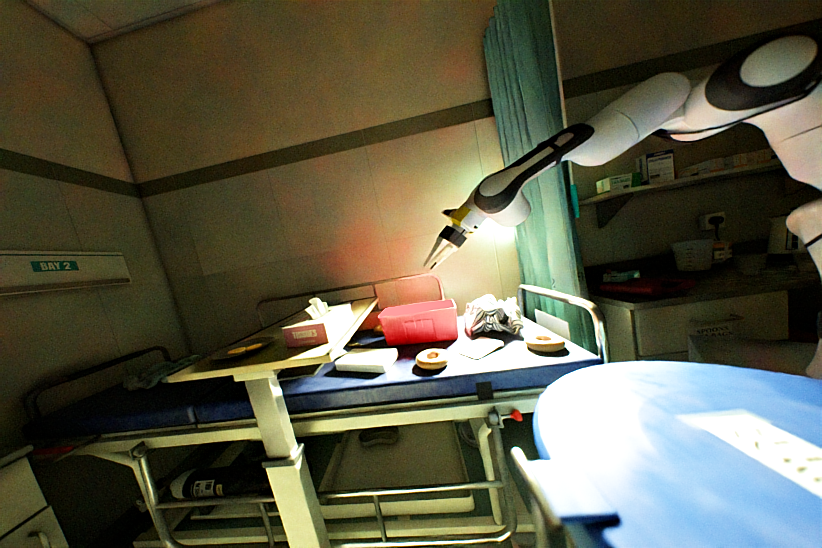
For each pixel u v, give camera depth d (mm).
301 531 566
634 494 221
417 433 1111
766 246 1152
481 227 1275
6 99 997
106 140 1323
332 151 1291
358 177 1297
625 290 904
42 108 1098
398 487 617
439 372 647
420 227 1304
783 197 1131
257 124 1313
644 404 320
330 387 670
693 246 1195
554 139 485
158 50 1307
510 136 1013
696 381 348
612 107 467
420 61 1198
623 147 479
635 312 812
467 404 608
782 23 1048
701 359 557
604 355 617
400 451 1025
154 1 1197
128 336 1236
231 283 1452
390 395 639
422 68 1201
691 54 1088
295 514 560
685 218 1181
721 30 1071
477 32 1158
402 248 1328
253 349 598
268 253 1404
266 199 1360
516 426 1301
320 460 1303
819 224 415
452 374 627
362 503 778
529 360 627
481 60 1173
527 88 852
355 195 1312
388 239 1328
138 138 1386
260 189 1356
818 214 417
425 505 756
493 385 609
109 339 1160
